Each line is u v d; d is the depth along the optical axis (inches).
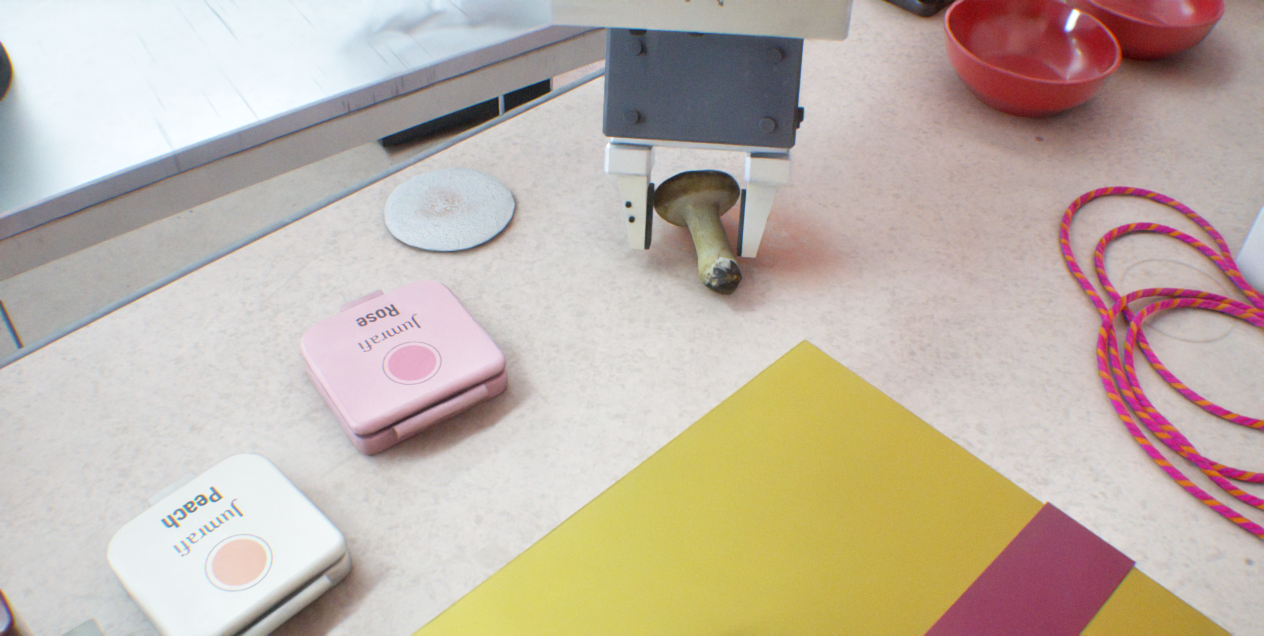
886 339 17.38
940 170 20.52
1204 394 16.71
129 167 24.28
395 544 14.49
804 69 22.81
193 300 17.58
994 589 6.98
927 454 7.76
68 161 24.39
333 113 26.63
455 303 16.73
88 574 13.95
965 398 16.55
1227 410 16.28
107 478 15.05
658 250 18.71
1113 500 15.25
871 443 7.82
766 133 16.32
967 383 16.77
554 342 17.15
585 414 16.15
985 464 7.71
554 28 29.05
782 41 15.98
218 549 13.54
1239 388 16.81
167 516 13.86
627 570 7.04
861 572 7.07
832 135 21.19
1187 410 16.47
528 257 18.50
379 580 14.09
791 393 8.13
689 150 20.71
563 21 13.20
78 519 14.54
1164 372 16.84
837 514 7.38
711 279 17.50
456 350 16.06
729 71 16.17
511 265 18.36
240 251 18.44
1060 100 20.90
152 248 66.66
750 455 7.72
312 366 15.84
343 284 17.94
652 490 7.49
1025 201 19.95
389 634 13.55
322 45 27.95
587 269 18.33
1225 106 22.51
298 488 14.34
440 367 15.81
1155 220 19.70
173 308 17.44
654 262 18.50
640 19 13.07
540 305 17.71
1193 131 21.78
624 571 7.04
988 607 6.88
